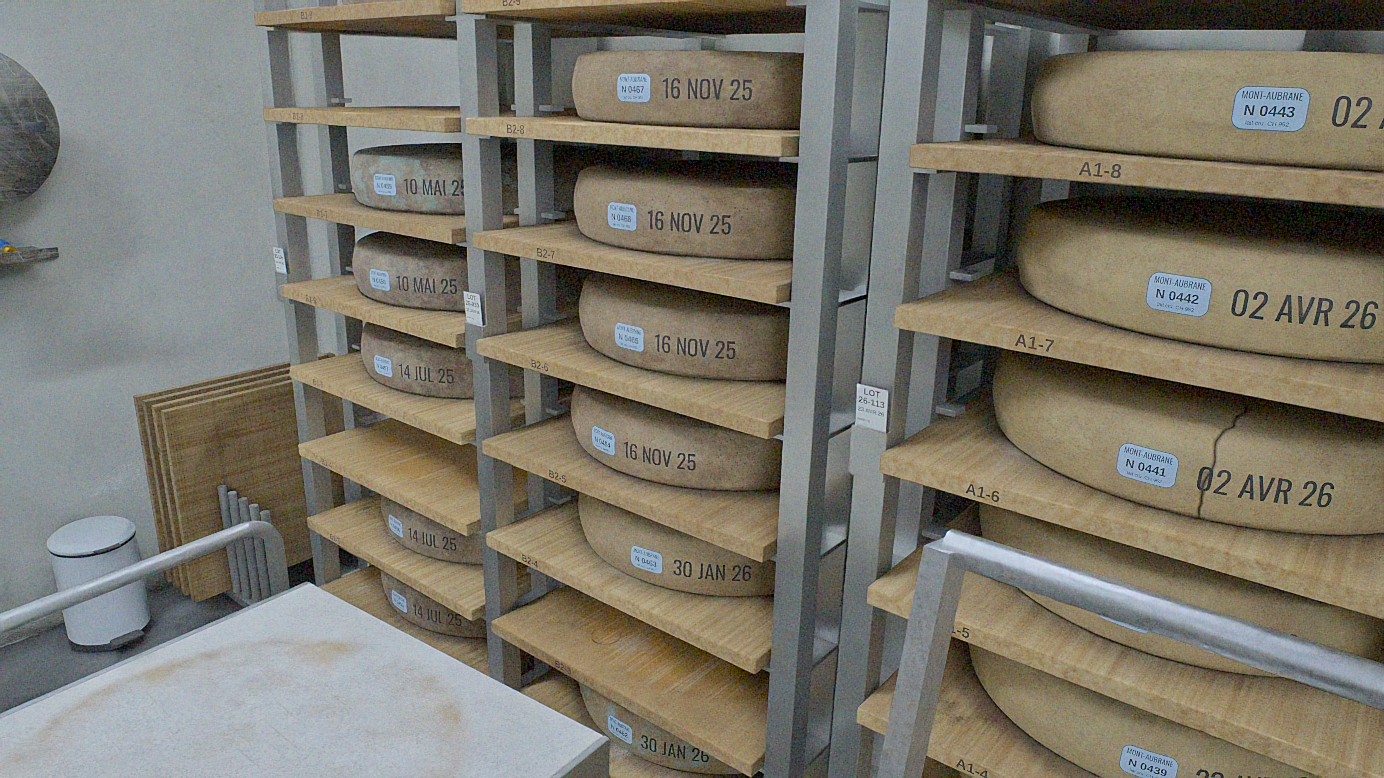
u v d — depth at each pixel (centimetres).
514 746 118.5
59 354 289.9
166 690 126.5
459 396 202.1
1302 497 100.0
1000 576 65.1
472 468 217.4
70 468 299.1
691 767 177.6
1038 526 124.6
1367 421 106.1
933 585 67.2
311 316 225.4
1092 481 113.1
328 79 216.0
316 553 242.9
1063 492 112.9
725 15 151.1
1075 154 100.7
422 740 118.9
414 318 188.7
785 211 144.0
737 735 159.7
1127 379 120.1
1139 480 107.8
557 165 192.7
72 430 297.3
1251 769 112.4
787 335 150.2
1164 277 102.3
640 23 175.3
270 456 310.5
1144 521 105.6
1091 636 118.8
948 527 148.2
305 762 114.1
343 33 213.2
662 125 144.2
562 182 193.6
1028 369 123.8
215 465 296.0
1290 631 106.8
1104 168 98.4
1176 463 104.6
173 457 285.0
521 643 186.9
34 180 257.1
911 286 121.8
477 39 160.9
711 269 138.7
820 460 137.7
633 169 170.3
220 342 329.9
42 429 290.3
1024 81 169.2
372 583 244.1
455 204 187.7
